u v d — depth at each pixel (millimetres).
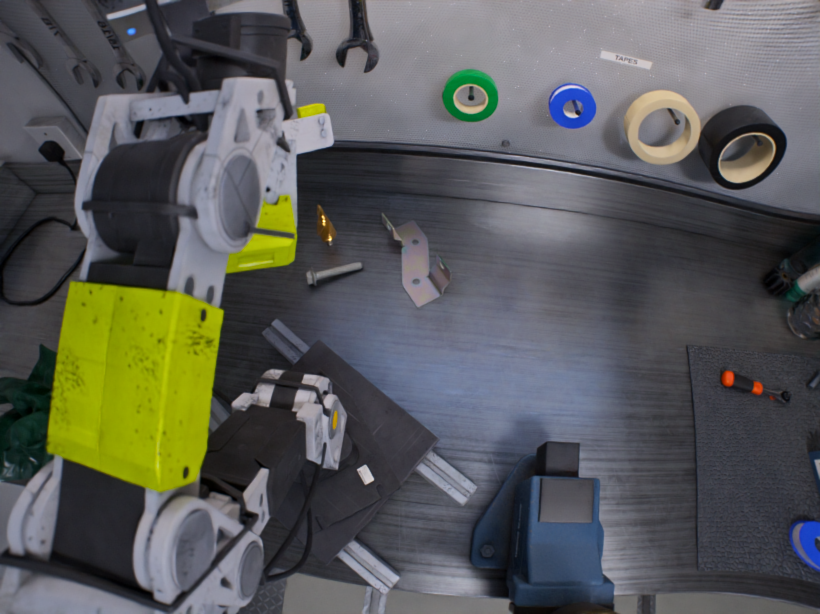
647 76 451
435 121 588
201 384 170
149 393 143
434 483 500
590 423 555
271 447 294
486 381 587
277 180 227
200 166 153
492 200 725
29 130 609
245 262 226
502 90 543
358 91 553
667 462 522
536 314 630
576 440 545
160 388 143
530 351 605
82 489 141
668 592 441
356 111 586
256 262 229
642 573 456
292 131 322
